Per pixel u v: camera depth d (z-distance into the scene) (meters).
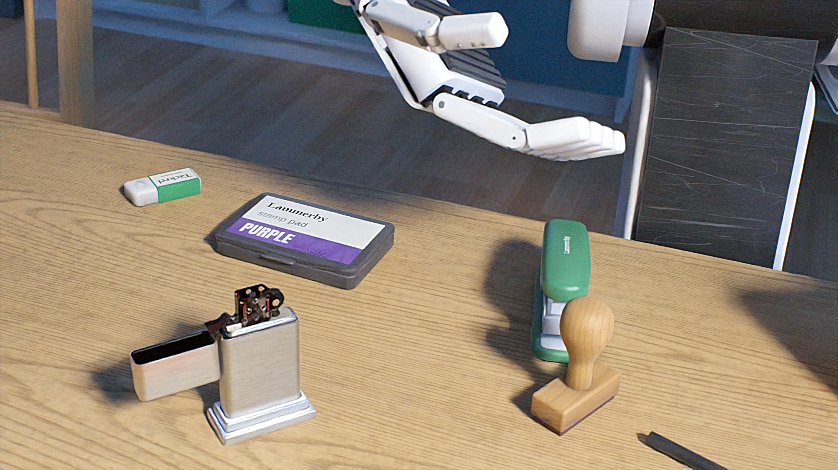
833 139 2.651
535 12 2.596
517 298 0.666
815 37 0.679
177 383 0.514
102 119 2.576
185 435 0.546
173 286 0.661
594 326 0.534
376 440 0.549
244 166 0.801
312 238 0.685
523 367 0.606
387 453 0.541
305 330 0.628
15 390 0.571
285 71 2.874
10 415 0.553
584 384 0.560
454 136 2.573
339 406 0.571
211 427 0.552
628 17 0.689
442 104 0.561
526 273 0.691
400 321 0.640
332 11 2.885
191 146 2.471
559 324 0.549
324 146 2.499
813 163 2.530
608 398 0.576
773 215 0.727
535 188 2.365
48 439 0.539
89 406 0.562
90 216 0.729
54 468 0.522
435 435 0.554
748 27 0.679
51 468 0.522
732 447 0.555
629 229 0.750
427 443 0.549
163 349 0.517
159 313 0.636
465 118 0.554
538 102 2.760
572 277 0.592
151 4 3.028
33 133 0.834
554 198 2.329
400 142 2.533
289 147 2.487
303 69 2.891
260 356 0.532
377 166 2.423
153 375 0.505
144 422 0.553
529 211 2.275
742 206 0.727
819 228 2.264
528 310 0.655
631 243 0.728
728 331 0.644
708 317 0.656
